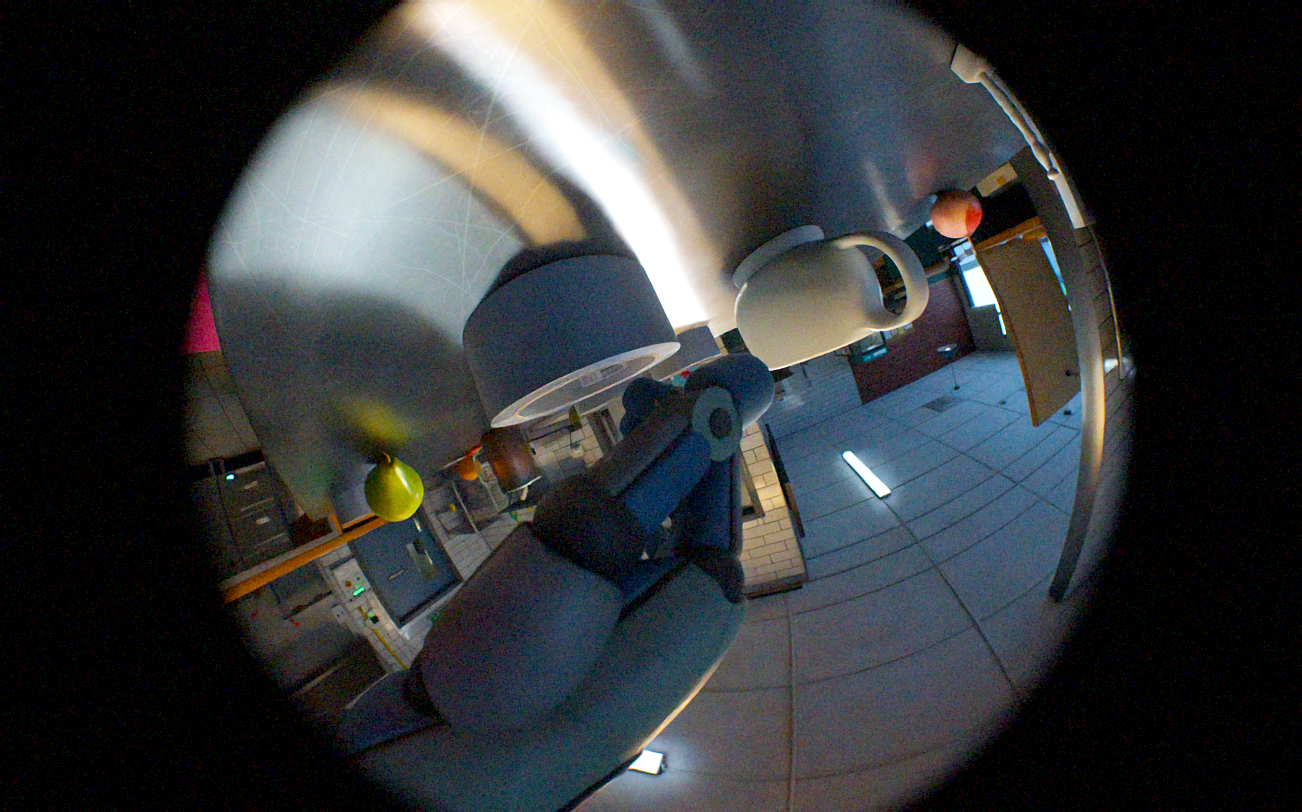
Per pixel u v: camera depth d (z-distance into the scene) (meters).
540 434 1.712
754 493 1.830
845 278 0.115
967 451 1.835
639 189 0.071
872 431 3.635
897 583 1.262
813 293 0.127
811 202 0.108
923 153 0.063
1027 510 0.806
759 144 0.061
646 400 0.088
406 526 2.216
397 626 1.508
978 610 0.645
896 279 1.565
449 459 0.542
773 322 0.153
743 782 0.506
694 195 0.083
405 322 0.073
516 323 0.089
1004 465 1.292
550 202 0.062
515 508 2.293
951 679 0.447
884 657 0.845
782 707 0.886
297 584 0.798
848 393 4.956
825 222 0.139
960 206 0.094
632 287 0.107
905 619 0.978
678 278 0.163
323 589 1.021
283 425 0.056
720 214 0.102
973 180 0.082
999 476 1.263
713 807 0.399
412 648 1.502
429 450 0.318
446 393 0.162
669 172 0.067
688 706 1.117
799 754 0.558
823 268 0.120
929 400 3.330
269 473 0.434
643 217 0.087
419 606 1.873
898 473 2.371
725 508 0.050
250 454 0.643
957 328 3.787
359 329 0.058
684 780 0.595
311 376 0.054
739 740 0.773
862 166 0.078
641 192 0.073
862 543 1.838
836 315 0.125
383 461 0.199
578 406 0.383
